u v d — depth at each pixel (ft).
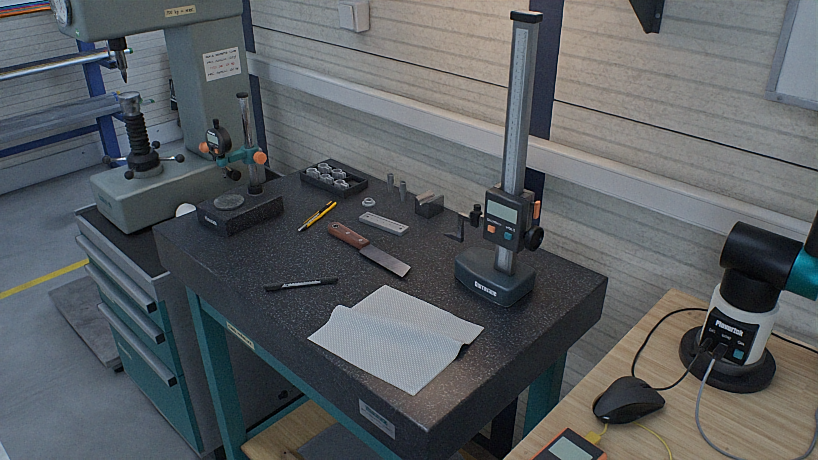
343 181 4.638
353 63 5.383
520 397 5.455
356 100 5.331
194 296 4.340
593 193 4.140
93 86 11.393
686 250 3.805
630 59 3.611
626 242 4.096
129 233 5.311
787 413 2.774
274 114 6.594
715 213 3.452
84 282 8.170
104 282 5.659
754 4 3.029
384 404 2.806
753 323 2.783
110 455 6.047
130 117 5.214
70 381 6.958
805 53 2.917
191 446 5.828
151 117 12.976
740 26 3.117
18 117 10.410
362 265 3.775
